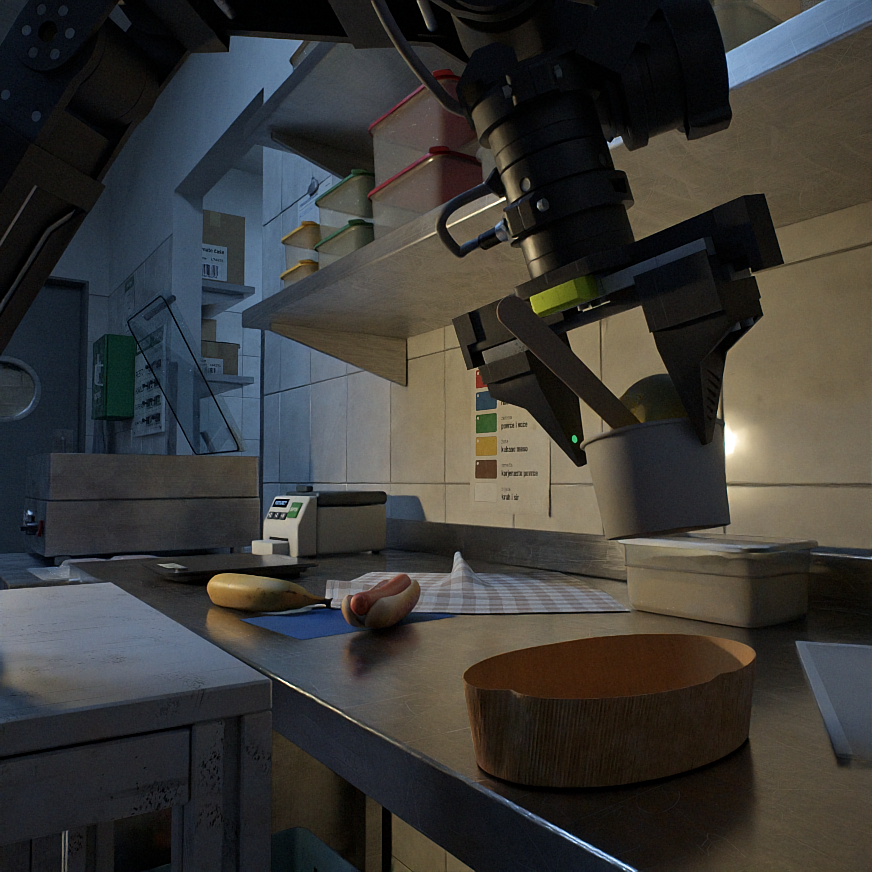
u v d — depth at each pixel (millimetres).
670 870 271
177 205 3129
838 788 342
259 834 383
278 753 1505
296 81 1261
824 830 301
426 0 406
